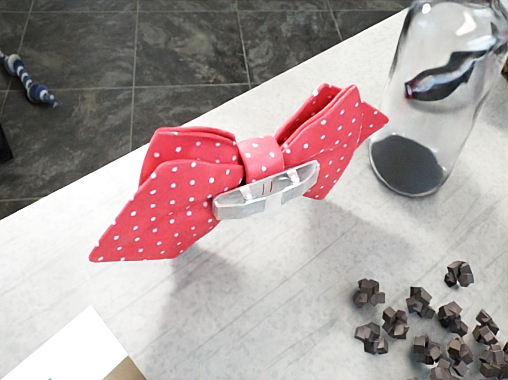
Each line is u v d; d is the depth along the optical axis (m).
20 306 0.166
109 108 1.555
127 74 1.662
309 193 0.195
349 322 0.174
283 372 0.161
